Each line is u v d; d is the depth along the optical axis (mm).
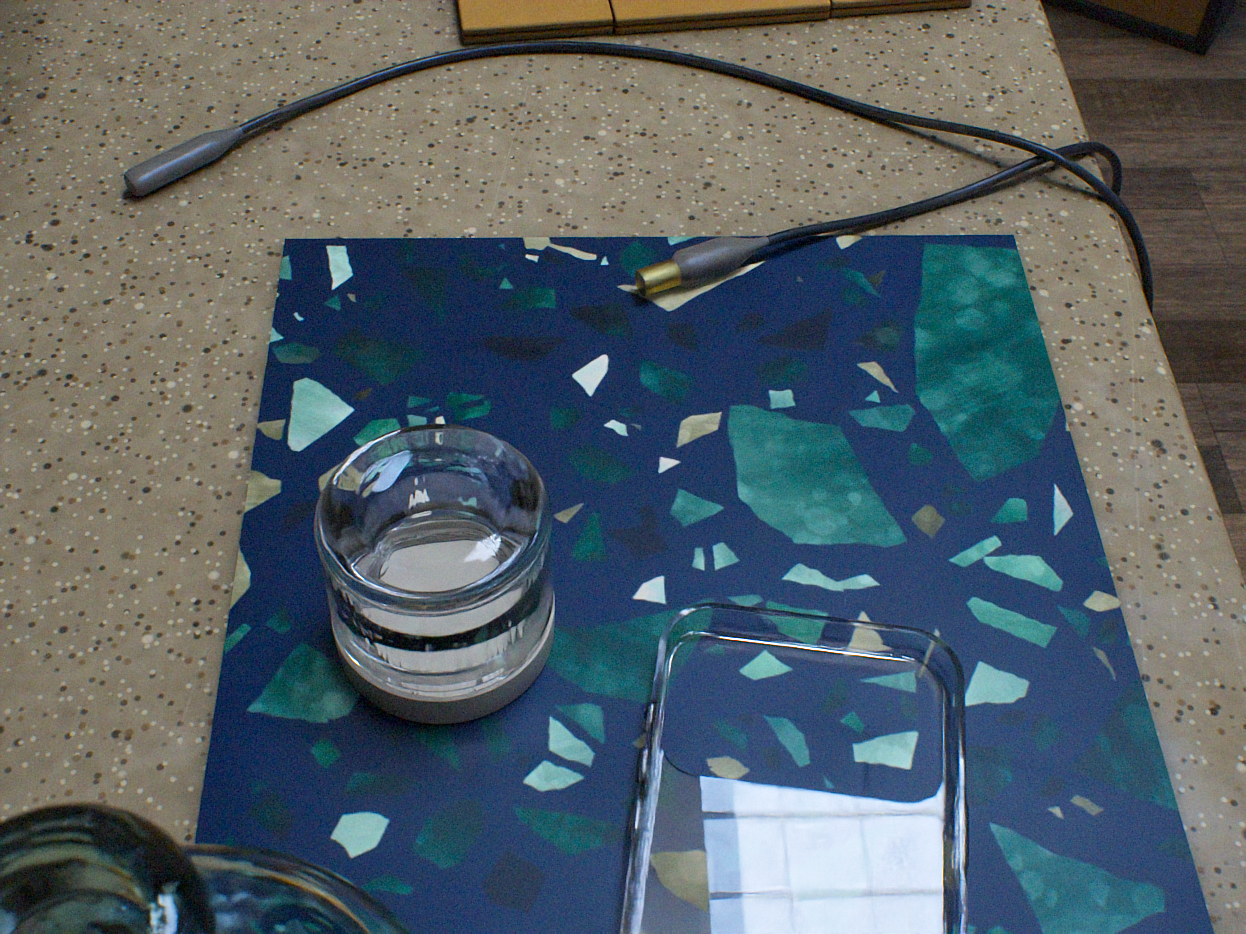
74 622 397
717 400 447
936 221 501
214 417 441
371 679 372
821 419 443
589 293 474
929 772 373
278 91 536
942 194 505
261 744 373
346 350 456
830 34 564
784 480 429
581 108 534
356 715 379
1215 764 379
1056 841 362
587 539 414
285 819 361
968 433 441
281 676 385
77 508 420
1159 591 411
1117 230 502
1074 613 403
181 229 490
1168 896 354
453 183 508
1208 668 396
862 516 422
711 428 440
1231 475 1623
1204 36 2065
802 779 371
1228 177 1928
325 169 510
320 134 522
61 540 413
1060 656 395
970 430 442
